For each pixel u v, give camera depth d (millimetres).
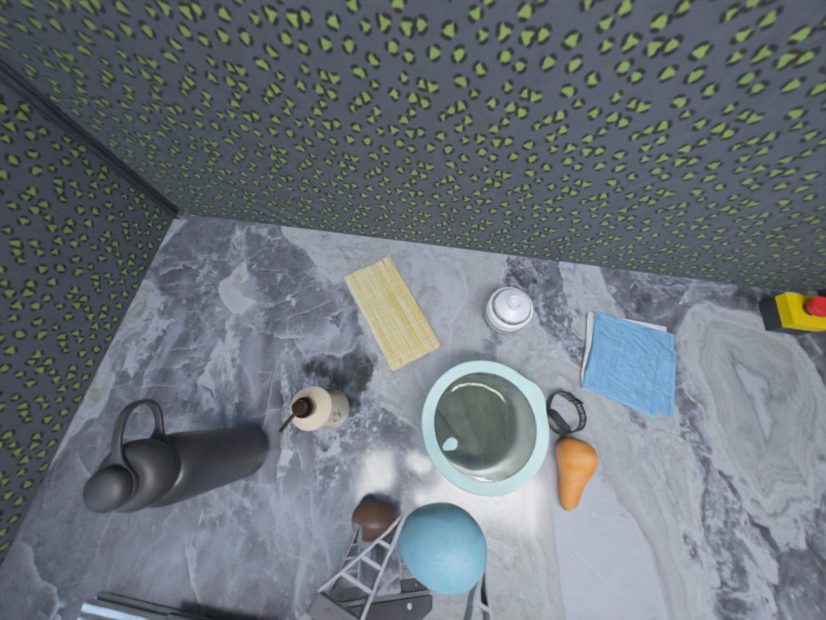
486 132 405
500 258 685
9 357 478
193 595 483
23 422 506
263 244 708
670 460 538
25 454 515
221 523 517
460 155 448
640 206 486
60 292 533
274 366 609
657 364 589
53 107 474
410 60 336
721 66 295
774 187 413
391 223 643
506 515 514
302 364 609
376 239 707
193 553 503
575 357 605
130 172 605
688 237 536
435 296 655
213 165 556
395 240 706
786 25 260
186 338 632
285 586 486
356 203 597
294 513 521
